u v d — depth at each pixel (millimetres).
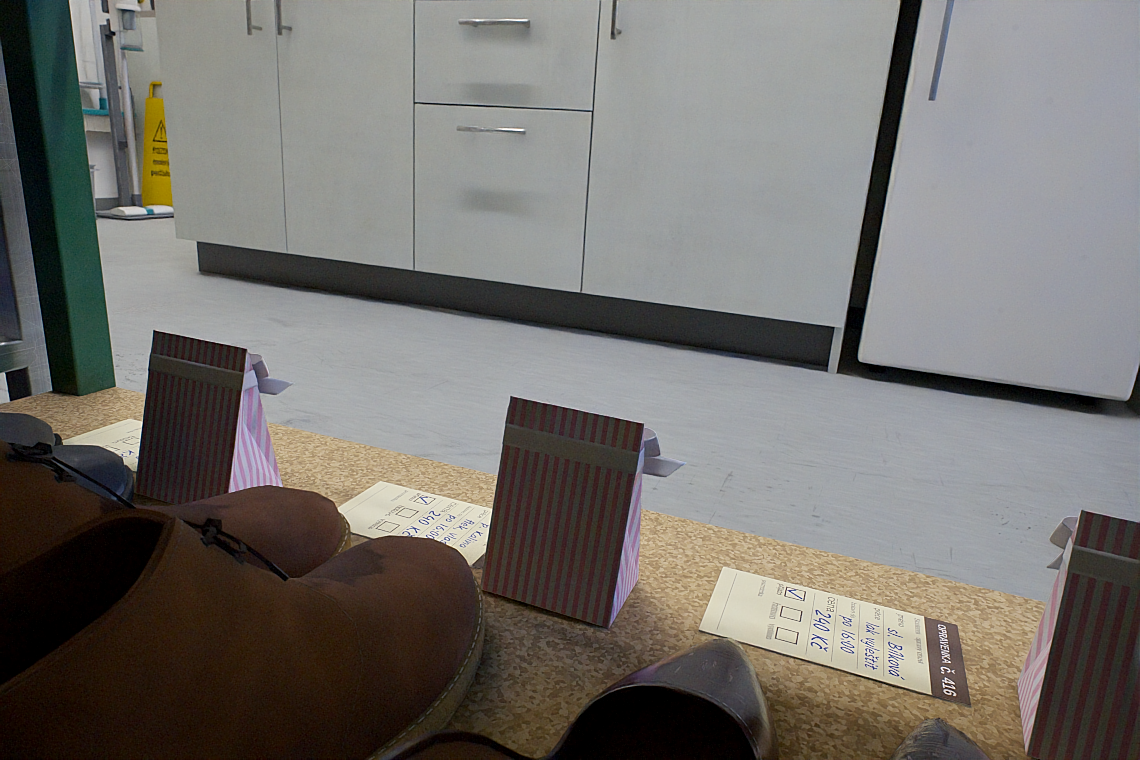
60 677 180
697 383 1446
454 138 1742
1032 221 1365
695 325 1713
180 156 2057
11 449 295
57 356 715
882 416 1324
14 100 650
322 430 1096
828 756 340
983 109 1349
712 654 351
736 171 1529
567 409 427
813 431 1226
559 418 429
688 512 918
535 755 330
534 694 367
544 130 1657
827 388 1469
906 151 1411
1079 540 340
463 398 1274
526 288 1847
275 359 1421
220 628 229
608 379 1434
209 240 2095
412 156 1794
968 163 1379
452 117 1730
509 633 411
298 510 429
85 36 3337
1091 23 1262
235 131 1967
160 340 526
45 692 176
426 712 327
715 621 432
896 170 1426
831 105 1434
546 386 1367
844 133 1438
